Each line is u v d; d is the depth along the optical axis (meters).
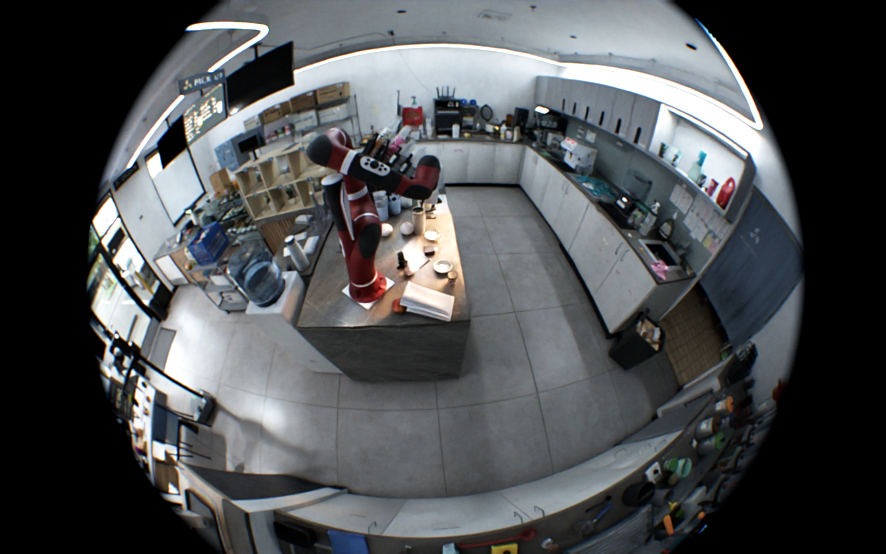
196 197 2.573
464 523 0.553
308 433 1.286
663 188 1.534
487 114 3.364
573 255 2.444
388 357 1.258
